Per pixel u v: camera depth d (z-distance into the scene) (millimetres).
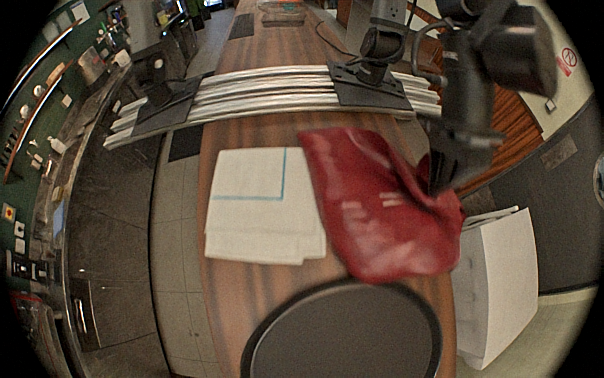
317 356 225
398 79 436
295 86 395
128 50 1049
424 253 214
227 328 241
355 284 267
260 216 307
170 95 353
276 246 292
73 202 491
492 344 310
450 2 72
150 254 1234
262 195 320
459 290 564
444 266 203
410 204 262
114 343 477
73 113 665
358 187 273
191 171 1520
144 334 769
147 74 262
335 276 279
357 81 382
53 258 320
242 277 274
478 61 89
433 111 389
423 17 1073
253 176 333
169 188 1457
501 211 602
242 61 485
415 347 221
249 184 327
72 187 489
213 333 235
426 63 1057
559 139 325
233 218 304
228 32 601
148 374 578
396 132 387
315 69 419
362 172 302
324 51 513
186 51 2004
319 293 265
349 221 258
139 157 1189
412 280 273
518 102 580
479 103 109
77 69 484
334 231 268
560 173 361
